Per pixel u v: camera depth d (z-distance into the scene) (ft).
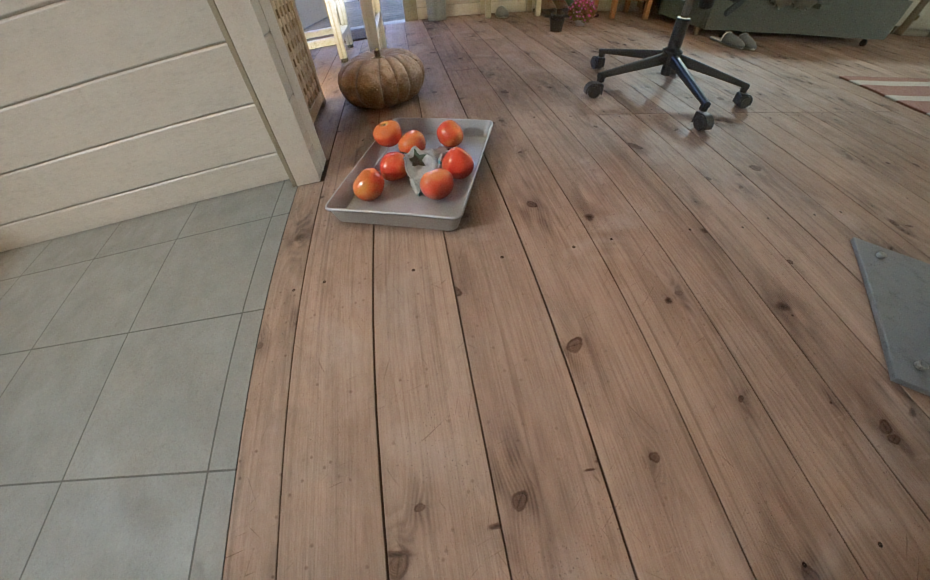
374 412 1.537
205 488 1.311
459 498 1.287
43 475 1.322
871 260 1.864
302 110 2.442
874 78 4.494
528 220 2.288
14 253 2.619
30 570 1.065
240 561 1.134
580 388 1.551
